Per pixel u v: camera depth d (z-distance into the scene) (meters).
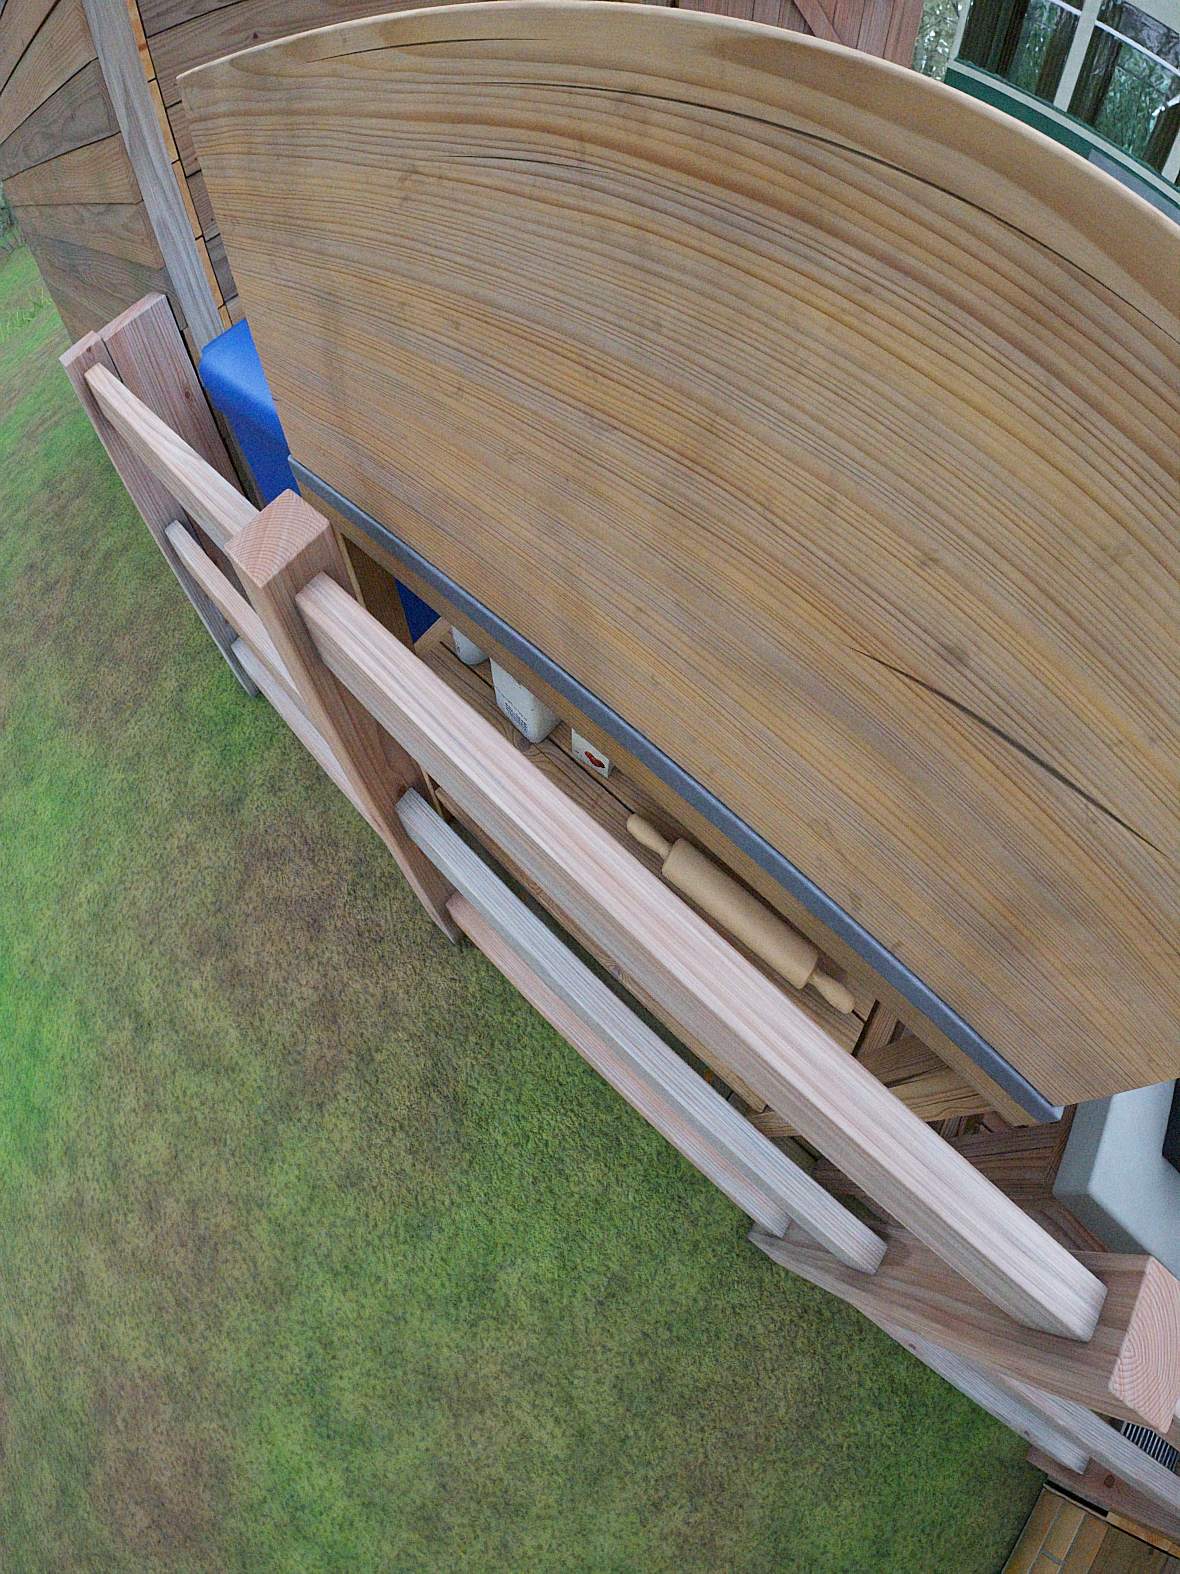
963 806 0.295
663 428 0.290
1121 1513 0.555
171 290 0.859
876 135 0.136
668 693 0.442
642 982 0.455
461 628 0.631
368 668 0.480
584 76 0.181
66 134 0.686
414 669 0.479
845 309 0.187
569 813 0.428
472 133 0.230
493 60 0.194
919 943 0.396
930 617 0.246
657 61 0.161
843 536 0.256
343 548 0.772
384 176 0.282
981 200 0.127
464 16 0.182
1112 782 0.212
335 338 0.437
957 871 0.326
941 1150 0.331
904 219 0.150
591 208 0.227
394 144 0.260
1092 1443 0.458
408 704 0.465
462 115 0.225
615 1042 0.741
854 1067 0.356
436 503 0.504
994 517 0.194
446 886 1.153
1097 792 0.221
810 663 0.321
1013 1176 0.530
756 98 0.152
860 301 0.181
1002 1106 0.427
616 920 0.401
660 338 0.254
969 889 0.326
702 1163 0.997
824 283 0.186
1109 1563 0.500
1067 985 0.299
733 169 0.177
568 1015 1.107
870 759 0.330
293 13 0.684
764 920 0.800
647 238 0.221
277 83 0.266
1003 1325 0.357
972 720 0.259
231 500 0.582
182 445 0.641
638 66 0.166
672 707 0.449
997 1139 0.602
